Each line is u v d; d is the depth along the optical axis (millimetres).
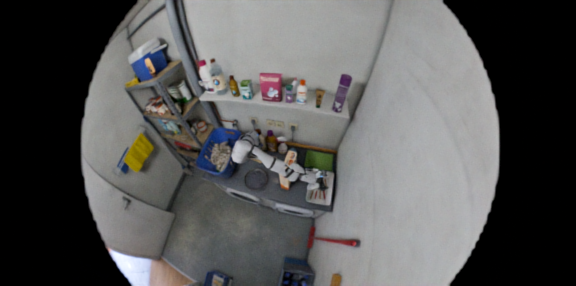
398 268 218
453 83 159
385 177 450
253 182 1192
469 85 107
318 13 518
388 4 357
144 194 1243
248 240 1619
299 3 490
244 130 1509
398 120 417
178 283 1034
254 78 944
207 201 1895
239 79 971
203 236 1578
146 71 628
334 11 489
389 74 488
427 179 241
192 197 1906
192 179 2088
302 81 722
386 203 400
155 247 1156
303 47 698
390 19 404
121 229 642
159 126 1455
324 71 796
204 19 581
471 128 118
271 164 721
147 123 1184
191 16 548
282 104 842
